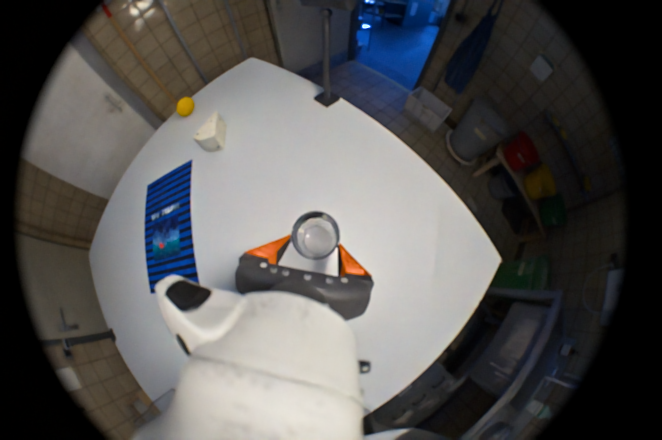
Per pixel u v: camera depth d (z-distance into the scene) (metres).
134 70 0.379
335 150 0.418
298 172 0.407
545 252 0.666
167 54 0.494
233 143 0.436
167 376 0.272
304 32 0.965
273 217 0.385
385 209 0.382
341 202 0.388
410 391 0.645
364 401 0.274
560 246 0.496
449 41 0.671
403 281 0.345
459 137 1.093
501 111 0.774
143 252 0.372
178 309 0.061
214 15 0.475
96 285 0.333
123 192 0.430
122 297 0.332
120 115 0.379
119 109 0.339
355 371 0.057
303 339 0.057
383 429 0.536
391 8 1.864
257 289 0.131
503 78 0.545
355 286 0.141
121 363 0.357
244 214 0.388
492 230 1.147
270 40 0.965
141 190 0.423
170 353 0.299
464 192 1.235
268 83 0.496
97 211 0.672
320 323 0.070
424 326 0.318
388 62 1.673
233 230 0.380
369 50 1.758
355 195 0.391
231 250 0.370
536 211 0.772
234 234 0.378
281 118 0.449
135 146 0.582
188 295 0.073
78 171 0.267
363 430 0.489
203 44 0.633
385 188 0.393
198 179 0.416
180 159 0.437
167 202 0.404
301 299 0.081
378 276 0.350
